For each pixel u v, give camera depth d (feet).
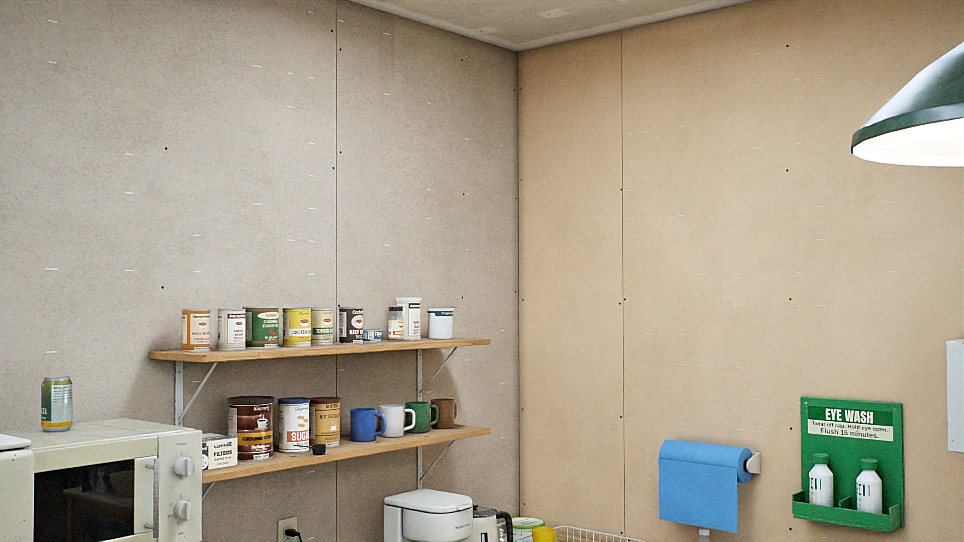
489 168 11.980
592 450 11.612
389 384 10.630
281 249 9.544
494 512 10.657
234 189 9.140
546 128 12.124
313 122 9.875
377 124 10.552
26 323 7.659
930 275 9.150
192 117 8.812
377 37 10.573
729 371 10.465
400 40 10.839
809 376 9.891
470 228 11.692
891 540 9.355
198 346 8.321
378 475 10.486
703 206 10.691
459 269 11.530
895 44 9.387
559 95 11.999
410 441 9.707
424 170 11.100
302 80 9.777
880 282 9.445
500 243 12.121
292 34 9.691
